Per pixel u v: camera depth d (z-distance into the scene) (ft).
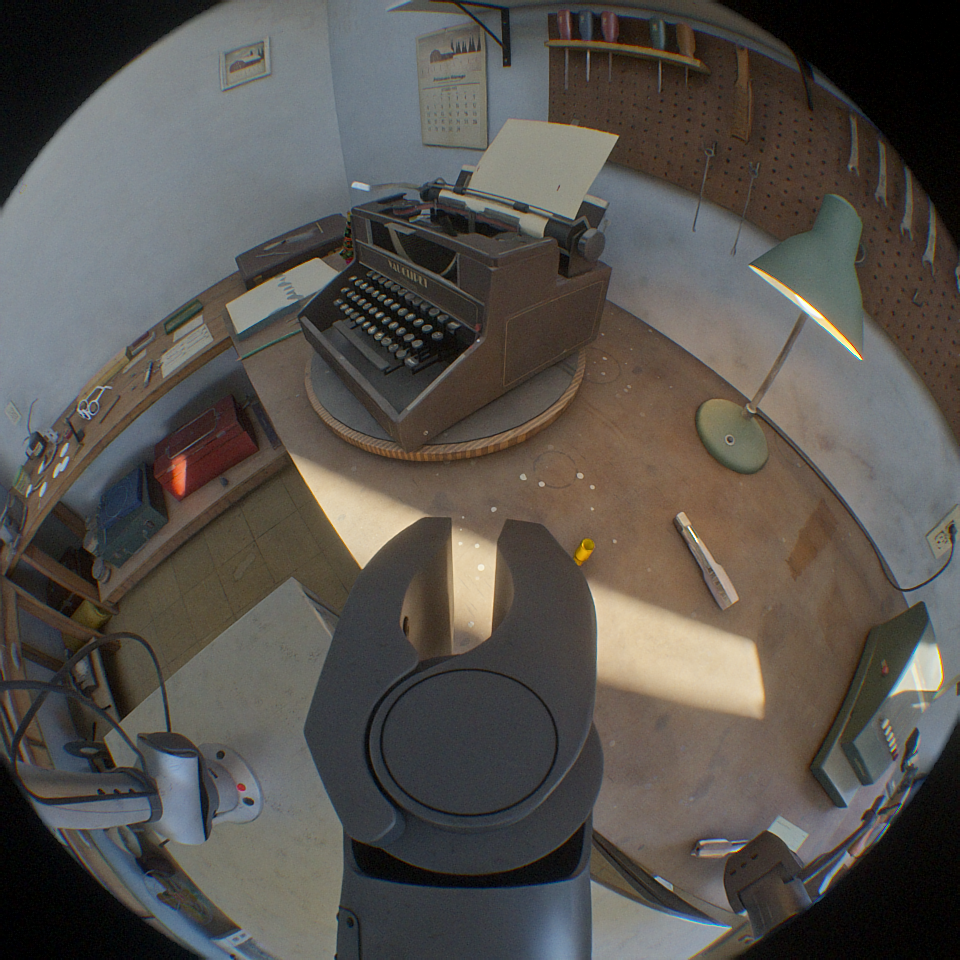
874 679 0.714
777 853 0.352
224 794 0.699
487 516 1.517
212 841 0.646
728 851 0.596
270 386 1.986
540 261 1.178
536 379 1.732
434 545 0.432
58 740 1.412
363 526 1.507
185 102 1.270
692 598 1.291
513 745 0.214
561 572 0.379
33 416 2.306
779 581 1.278
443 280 1.330
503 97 1.603
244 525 4.662
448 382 1.347
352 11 1.006
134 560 3.817
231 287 3.561
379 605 0.330
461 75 1.565
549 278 1.275
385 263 1.586
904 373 0.750
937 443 0.626
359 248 1.694
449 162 2.501
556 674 0.265
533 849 0.166
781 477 1.566
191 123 1.654
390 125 2.547
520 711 0.238
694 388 1.895
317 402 1.719
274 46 1.257
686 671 1.141
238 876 0.562
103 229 1.848
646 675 1.154
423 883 0.164
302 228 3.608
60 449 2.399
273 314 2.321
